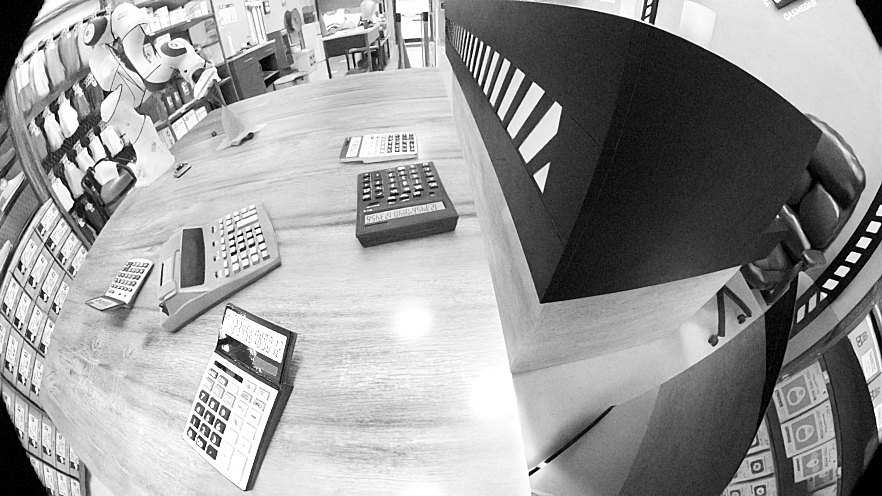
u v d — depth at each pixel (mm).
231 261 370
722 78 180
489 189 1091
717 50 1046
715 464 132
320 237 441
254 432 216
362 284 379
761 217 368
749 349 251
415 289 374
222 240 392
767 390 136
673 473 180
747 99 192
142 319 310
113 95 373
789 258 700
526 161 513
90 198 927
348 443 241
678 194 309
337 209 487
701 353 946
